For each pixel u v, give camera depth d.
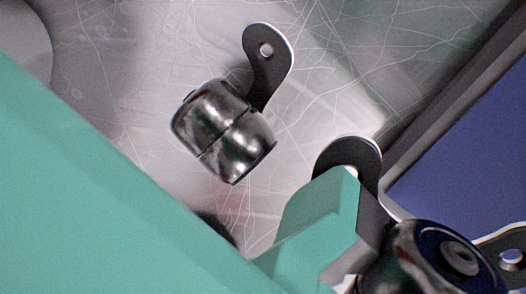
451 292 0.080
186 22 0.168
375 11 0.144
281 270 0.066
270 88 0.166
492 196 0.145
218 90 0.147
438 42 0.142
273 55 0.160
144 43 0.179
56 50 0.195
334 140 0.104
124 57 0.185
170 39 0.174
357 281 0.096
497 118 0.134
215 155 0.147
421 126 0.146
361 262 0.092
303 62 0.160
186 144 0.151
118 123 0.202
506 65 0.128
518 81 0.127
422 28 0.142
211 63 0.173
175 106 0.188
